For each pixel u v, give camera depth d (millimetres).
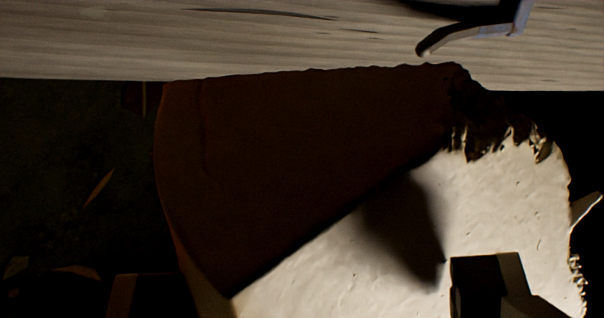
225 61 505
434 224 225
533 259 259
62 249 1636
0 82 1416
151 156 1643
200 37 488
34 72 446
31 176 1528
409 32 575
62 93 1486
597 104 1842
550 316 210
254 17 502
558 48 667
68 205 1597
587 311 1802
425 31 583
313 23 528
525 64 654
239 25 499
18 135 1478
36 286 1642
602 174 1745
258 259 199
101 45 457
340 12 536
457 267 227
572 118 1784
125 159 1619
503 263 227
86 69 460
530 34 641
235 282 196
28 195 1542
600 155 1747
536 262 260
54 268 1646
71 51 450
